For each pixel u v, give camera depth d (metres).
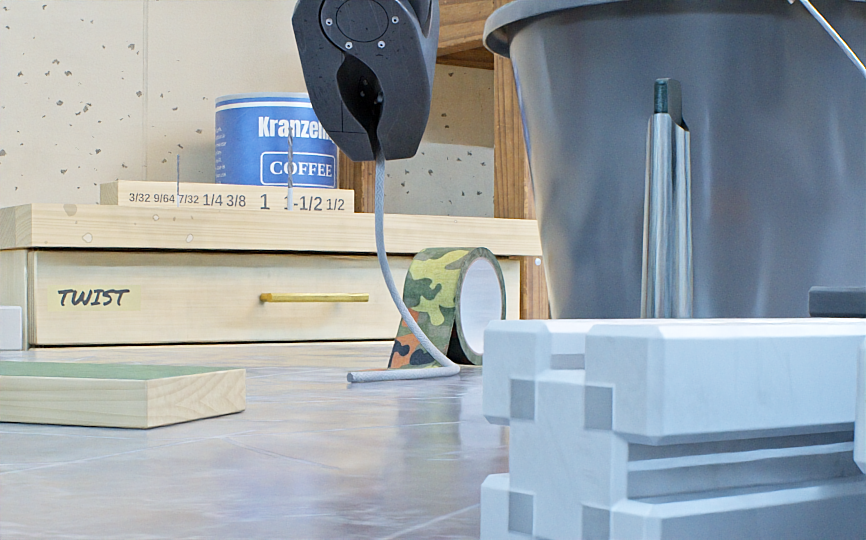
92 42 1.833
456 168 2.146
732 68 0.875
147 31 1.870
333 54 0.731
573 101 0.942
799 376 0.203
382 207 0.802
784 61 0.870
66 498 0.308
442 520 0.281
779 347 0.200
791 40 0.867
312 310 1.435
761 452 0.210
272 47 1.971
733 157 0.888
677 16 0.879
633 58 0.900
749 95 0.877
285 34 1.980
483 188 2.174
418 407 0.552
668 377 0.189
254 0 1.951
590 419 0.200
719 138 0.887
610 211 0.937
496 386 0.218
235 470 0.358
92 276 1.311
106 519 0.280
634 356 0.192
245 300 1.395
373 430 0.461
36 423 0.480
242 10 1.943
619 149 0.921
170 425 0.475
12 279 1.330
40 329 1.288
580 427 0.202
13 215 1.293
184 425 0.476
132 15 1.859
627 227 0.930
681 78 0.887
